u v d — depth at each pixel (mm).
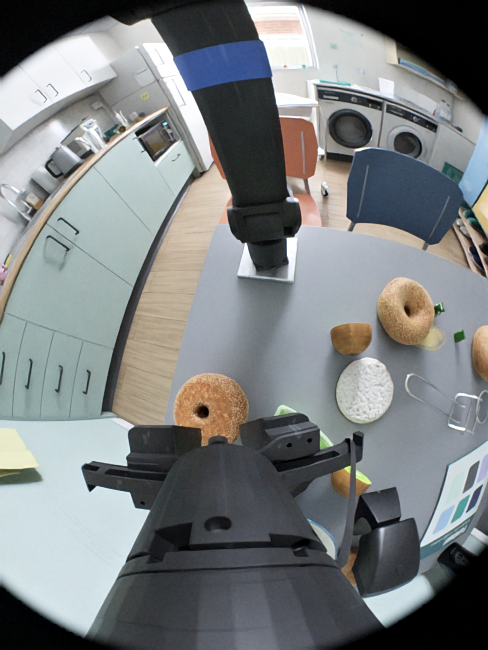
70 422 763
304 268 283
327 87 529
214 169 1636
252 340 276
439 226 295
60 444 528
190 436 133
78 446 588
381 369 205
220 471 54
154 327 1230
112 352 1088
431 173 188
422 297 176
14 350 494
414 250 231
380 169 280
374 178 312
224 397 219
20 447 295
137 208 1042
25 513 135
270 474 58
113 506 348
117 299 1074
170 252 1386
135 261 1157
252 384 259
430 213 290
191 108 982
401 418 182
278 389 248
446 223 265
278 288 286
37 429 524
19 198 557
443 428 146
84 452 568
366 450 187
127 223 1005
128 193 928
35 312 587
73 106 441
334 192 1162
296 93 857
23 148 360
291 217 161
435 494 105
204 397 227
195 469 58
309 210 637
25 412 525
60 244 614
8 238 599
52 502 233
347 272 262
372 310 236
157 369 1141
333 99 604
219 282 317
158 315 1247
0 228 515
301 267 285
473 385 135
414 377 191
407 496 132
